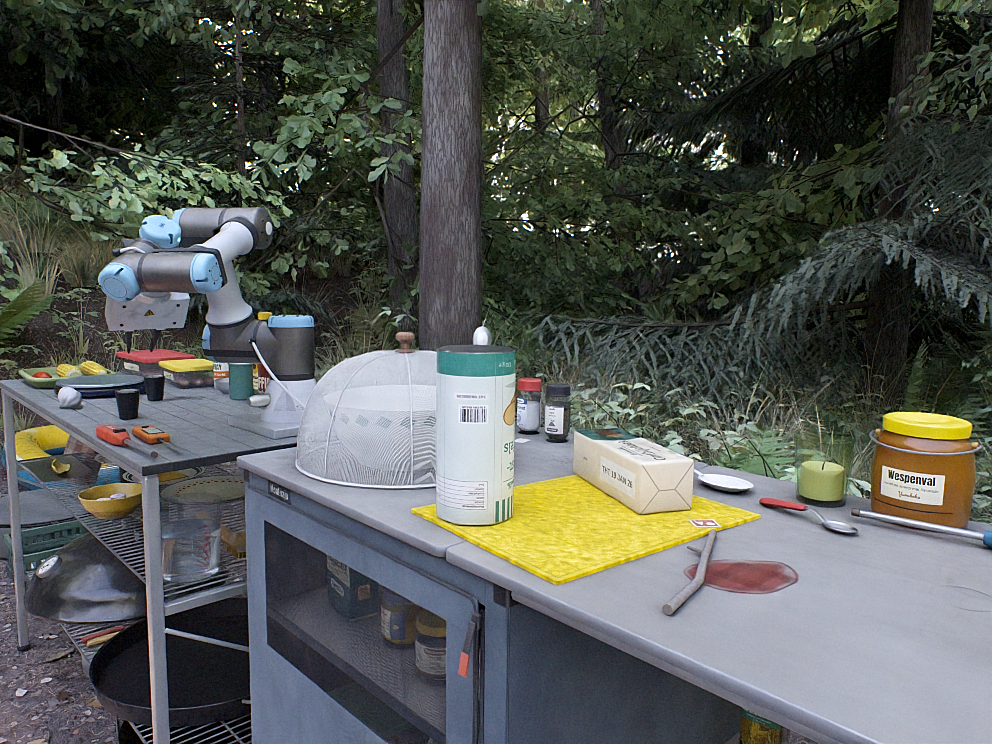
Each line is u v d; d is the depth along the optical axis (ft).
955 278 9.257
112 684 5.053
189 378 6.580
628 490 2.928
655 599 2.144
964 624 2.012
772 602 2.134
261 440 4.433
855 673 1.752
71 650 6.994
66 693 6.276
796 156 30.511
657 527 2.729
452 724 2.586
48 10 20.620
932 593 2.211
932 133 12.994
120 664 5.313
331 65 20.719
